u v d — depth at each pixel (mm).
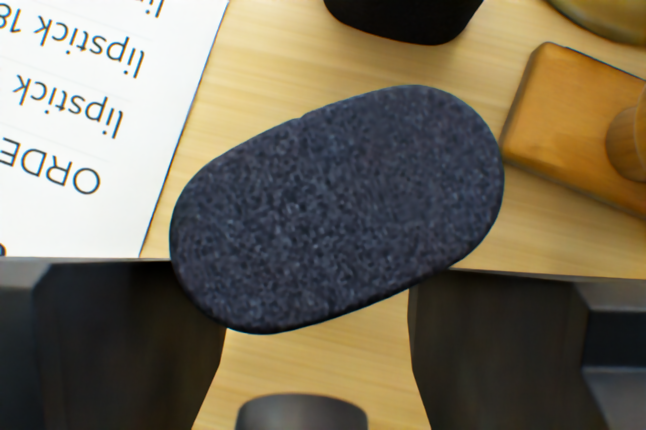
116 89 222
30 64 222
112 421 99
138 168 222
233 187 97
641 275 221
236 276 97
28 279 77
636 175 199
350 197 96
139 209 222
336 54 222
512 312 97
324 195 96
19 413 79
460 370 117
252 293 97
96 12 222
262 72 223
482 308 108
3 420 80
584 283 80
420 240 96
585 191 208
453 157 96
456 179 96
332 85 222
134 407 106
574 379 79
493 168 96
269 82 223
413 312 146
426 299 135
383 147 96
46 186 222
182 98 221
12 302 76
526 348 93
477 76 222
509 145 205
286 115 223
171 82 221
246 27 223
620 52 221
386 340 222
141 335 107
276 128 97
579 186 206
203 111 223
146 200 222
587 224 221
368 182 96
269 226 97
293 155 96
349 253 96
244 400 223
